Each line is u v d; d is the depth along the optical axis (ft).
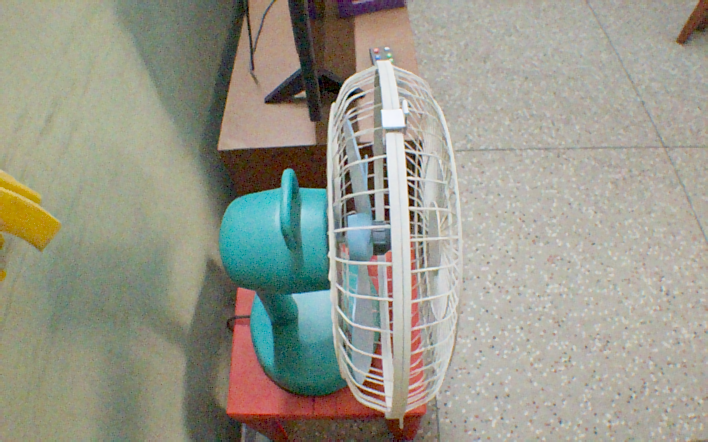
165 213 2.054
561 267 3.880
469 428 3.264
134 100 1.763
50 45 1.215
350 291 2.228
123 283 1.639
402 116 0.999
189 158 2.379
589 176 4.353
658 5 5.804
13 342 1.040
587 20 5.654
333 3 3.146
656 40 5.400
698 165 4.335
